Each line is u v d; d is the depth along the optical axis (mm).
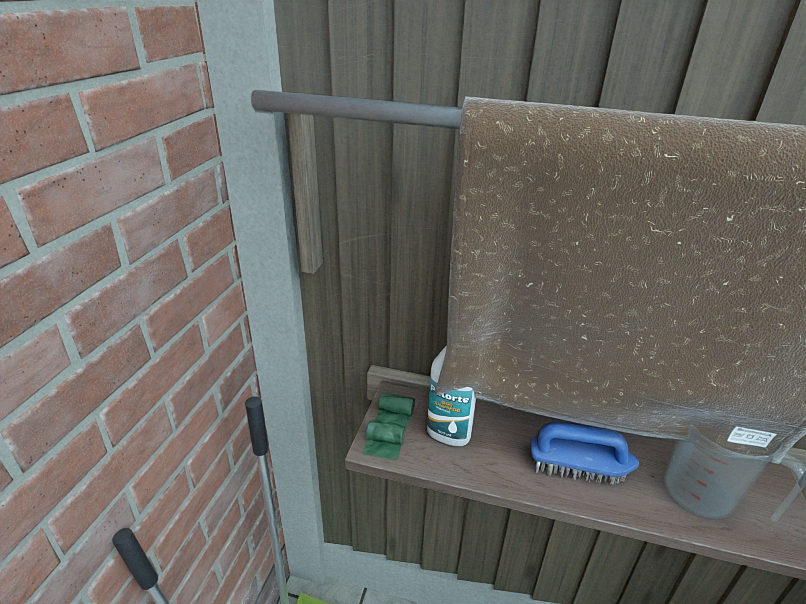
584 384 728
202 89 765
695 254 591
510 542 1194
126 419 716
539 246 646
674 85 658
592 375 719
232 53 742
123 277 669
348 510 1311
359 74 747
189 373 848
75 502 651
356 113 625
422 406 934
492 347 770
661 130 542
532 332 725
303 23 732
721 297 609
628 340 675
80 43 553
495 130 580
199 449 910
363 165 818
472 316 719
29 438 570
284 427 1142
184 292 797
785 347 611
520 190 611
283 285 936
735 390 651
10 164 502
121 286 667
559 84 685
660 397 688
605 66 668
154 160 690
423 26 693
